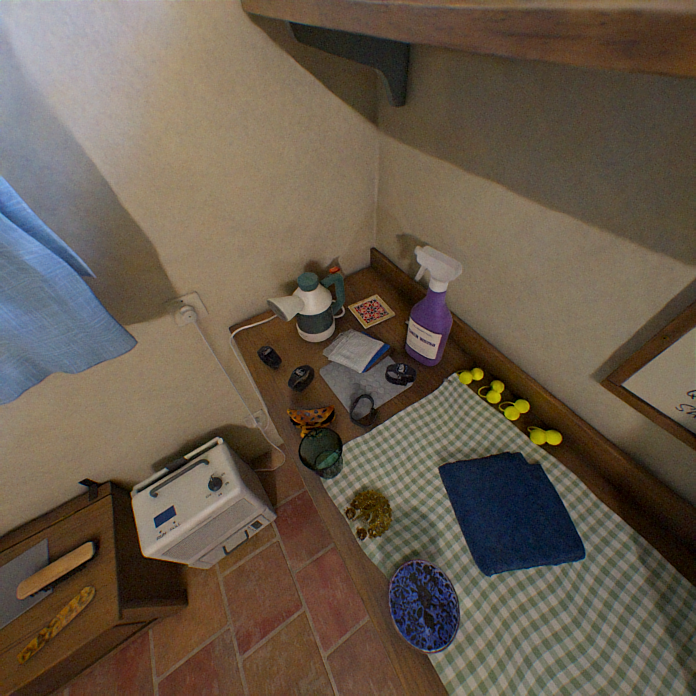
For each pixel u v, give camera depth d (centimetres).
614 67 17.2
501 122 51.1
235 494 98.8
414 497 58.9
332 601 118.2
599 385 56.0
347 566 52.9
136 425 99.1
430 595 45.0
